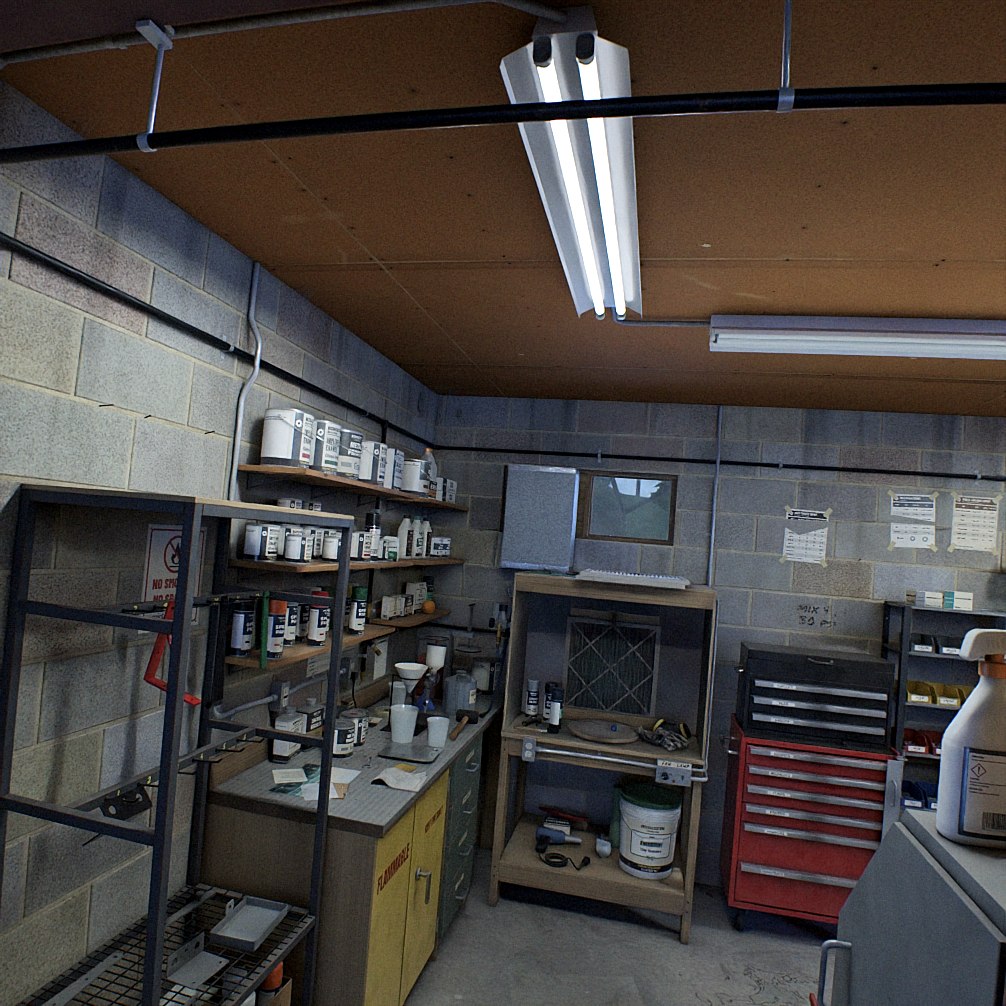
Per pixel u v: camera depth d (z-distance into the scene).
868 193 1.490
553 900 3.332
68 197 1.495
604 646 3.606
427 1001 2.512
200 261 1.952
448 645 3.661
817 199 1.537
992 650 0.848
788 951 3.016
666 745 3.178
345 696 3.135
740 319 2.322
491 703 3.449
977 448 3.453
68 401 1.543
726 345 2.459
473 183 1.607
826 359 2.742
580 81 1.147
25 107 1.370
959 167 1.354
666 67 1.156
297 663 2.681
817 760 3.034
